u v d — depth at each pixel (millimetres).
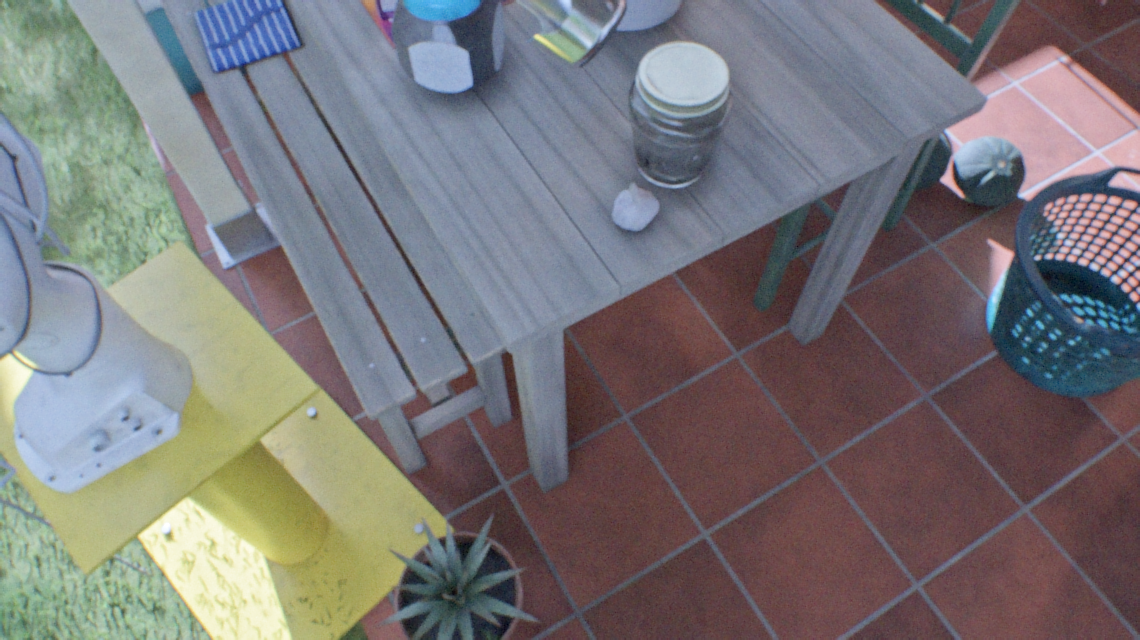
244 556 1598
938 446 1724
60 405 928
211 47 1690
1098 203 1758
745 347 1846
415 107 1195
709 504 1662
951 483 1683
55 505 970
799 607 1560
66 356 864
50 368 878
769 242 1992
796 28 1280
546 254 1063
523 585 1582
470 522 1645
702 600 1567
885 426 1747
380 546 1608
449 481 1688
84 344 868
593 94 1208
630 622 1547
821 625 1543
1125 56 2322
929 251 1977
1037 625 1540
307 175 1532
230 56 1675
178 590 1565
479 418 1759
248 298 1914
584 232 1080
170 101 1565
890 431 1741
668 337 1859
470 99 1203
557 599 1569
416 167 1137
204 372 1060
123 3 1376
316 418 1746
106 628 1542
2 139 767
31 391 944
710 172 1132
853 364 1823
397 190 1513
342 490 1666
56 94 2255
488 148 1155
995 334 1825
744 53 1251
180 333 1090
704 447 1724
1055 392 1778
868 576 1588
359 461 1697
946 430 1742
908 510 1654
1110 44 2347
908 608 1557
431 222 1096
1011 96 2240
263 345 1080
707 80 994
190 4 1780
